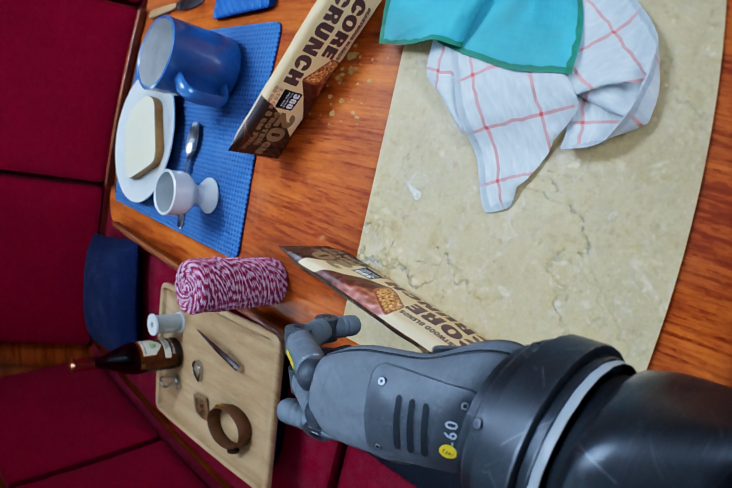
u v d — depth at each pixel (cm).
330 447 82.1
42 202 132.3
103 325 118.8
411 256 36.5
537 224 30.4
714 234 23.7
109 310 117.1
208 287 38.4
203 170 54.8
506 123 30.6
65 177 135.8
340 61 41.1
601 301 27.7
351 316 25.2
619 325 26.9
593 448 9.1
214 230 53.1
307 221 44.1
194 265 38.7
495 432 11.2
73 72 127.6
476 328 33.0
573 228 28.9
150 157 59.6
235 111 51.1
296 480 86.6
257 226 48.7
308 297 43.9
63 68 125.3
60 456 100.1
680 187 24.7
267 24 48.1
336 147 42.0
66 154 133.5
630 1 25.8
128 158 64.2
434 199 35.4
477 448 11.5
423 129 36.0
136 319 118.3
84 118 133.8
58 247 138.2
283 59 38.1
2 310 130.4
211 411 87.1
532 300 30.5
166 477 103.9
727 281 23.1
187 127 57.5
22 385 121.4
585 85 26.8
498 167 31.9
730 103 22.8
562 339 12.7
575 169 28.8
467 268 33.6
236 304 41.5
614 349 12.7
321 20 36.3
